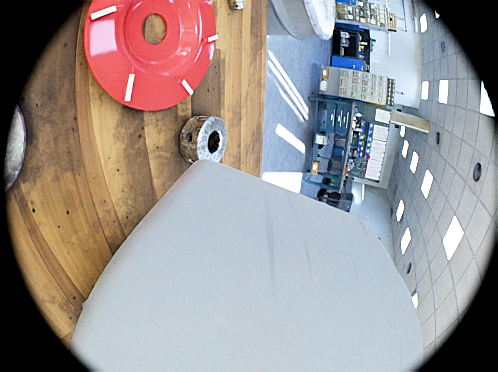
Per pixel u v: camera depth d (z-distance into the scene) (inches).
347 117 153.53
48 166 2.70
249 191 2.11
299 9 15.29
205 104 6.64
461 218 94.78
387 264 2.11
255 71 8.97
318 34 18.92
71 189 3.28
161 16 3.95
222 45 6.49
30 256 2.32
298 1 14.23
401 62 213.58
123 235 4.75
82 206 3.58
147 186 5.28
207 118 5.95
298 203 2.33
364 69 222.77
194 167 2.10
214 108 7.11
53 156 2.78
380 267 2.01
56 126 2.70
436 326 76.00
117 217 4.52
